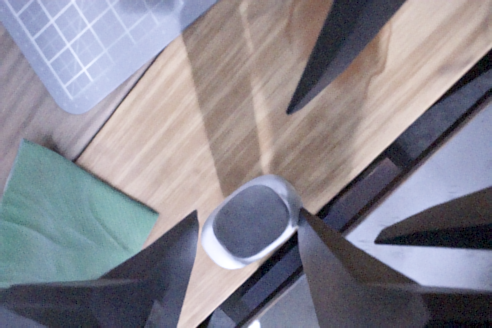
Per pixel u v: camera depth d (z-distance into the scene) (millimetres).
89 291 57
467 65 201
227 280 248
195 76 228
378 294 62
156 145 240
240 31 218
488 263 235
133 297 72
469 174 228
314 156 224
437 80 205
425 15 200
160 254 91
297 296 262
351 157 220
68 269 266
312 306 261
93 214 254
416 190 235
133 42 229
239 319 885
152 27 225
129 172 247
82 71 238
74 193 253
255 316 278
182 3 219
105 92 238
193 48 225
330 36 68
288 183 122
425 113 862
